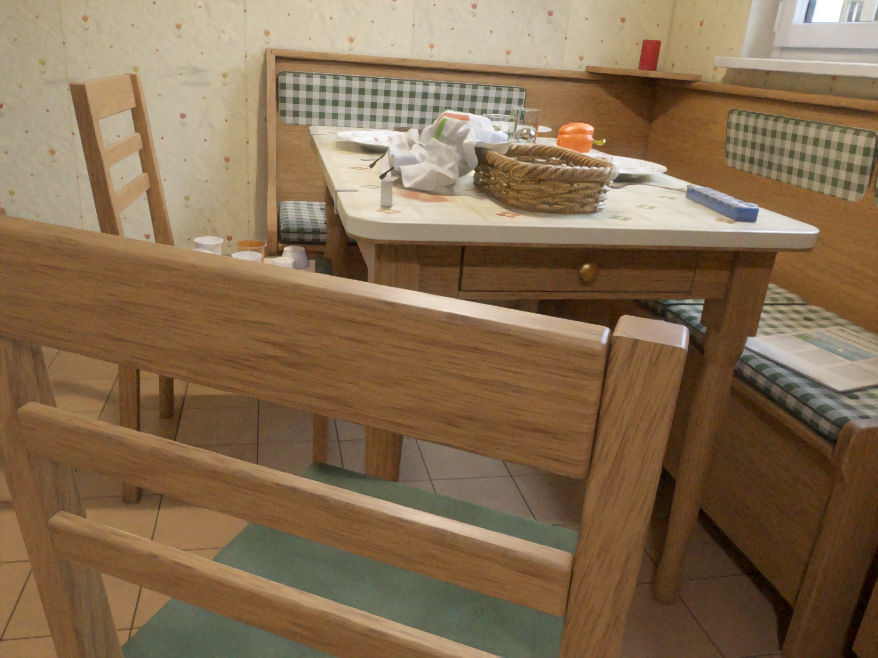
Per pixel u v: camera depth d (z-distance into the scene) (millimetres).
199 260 354
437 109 2459
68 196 2360
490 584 375
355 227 958
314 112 2387
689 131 2395
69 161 2322
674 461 1666
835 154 1761
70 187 2351
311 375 351
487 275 1072
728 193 2194
